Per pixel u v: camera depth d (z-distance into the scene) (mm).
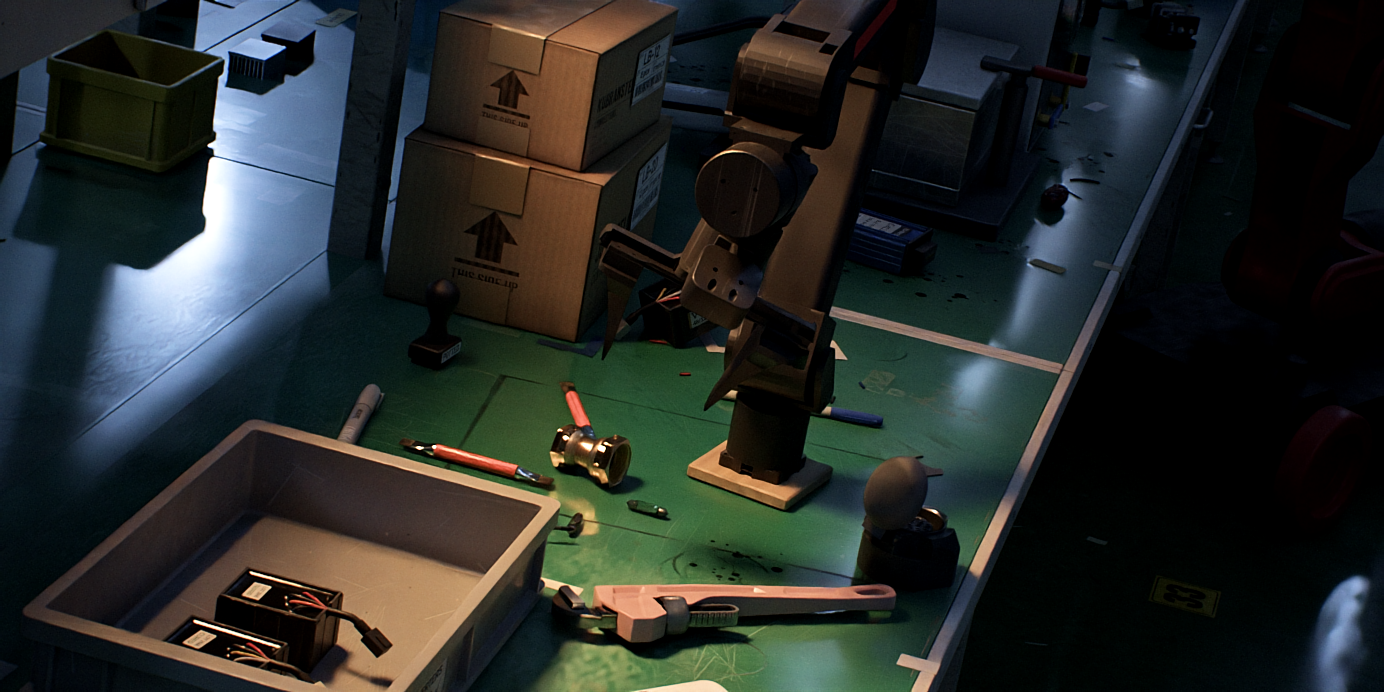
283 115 3049
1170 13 3906
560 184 2556
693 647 2110
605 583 2180
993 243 3051
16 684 1904
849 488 2414
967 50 3189
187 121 2850
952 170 3059
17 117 2903
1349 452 4549
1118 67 3782
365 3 2622
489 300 2606
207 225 2721
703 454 2428
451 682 1969
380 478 2135
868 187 3087
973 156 3110
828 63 2090
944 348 2747
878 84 2324
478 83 2567
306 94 3125
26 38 1900
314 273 2653
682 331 2630
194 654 1825
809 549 2294
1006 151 3152
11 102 2774
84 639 1830
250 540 2130
